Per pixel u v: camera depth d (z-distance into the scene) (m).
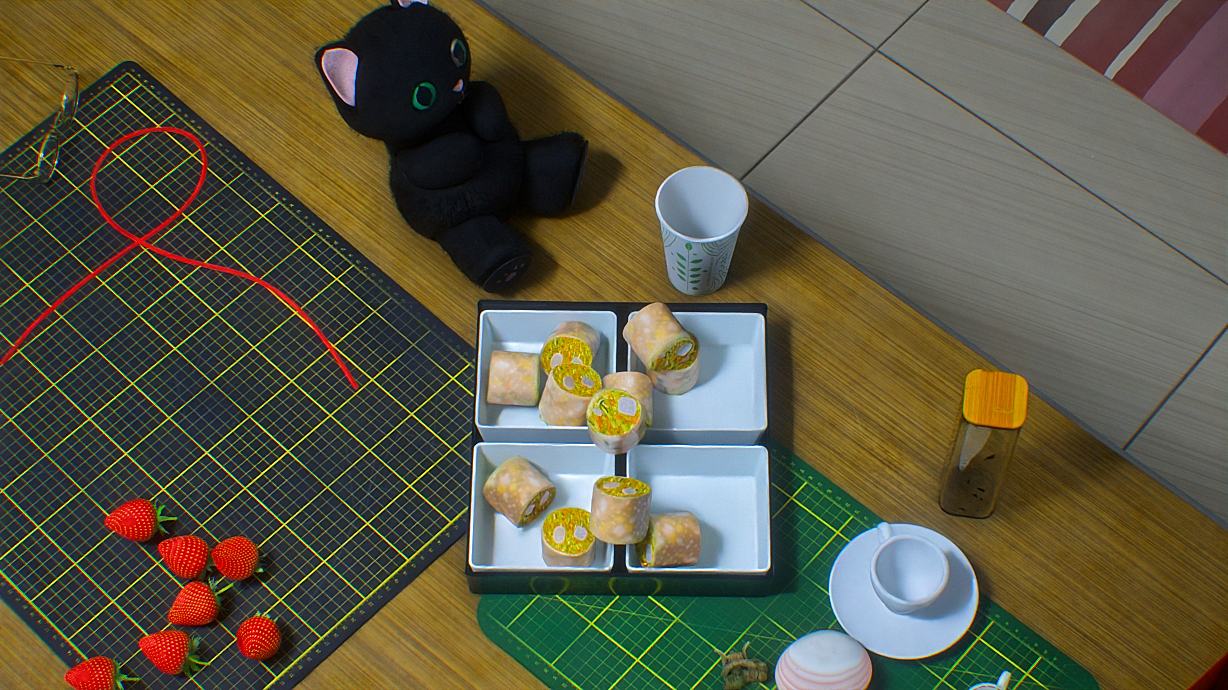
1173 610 1.937
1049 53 3.208
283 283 2.094
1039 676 1.902
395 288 2.093
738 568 1.946
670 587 1.920
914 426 2.028
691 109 3.149
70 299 2.083
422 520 1.972
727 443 1.993
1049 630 1.927
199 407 2.026
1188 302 2.997
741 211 2.032
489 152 2.046
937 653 1.913
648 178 2.161
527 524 1.960
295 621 1.921
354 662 1.905
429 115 1.976
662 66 3.186
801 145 3.121
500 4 3.240
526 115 2.197
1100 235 3.050
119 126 2.184
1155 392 2.926
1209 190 3.090
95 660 1.863
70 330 2.066
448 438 2.013
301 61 2.229
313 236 2.121
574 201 2.109
